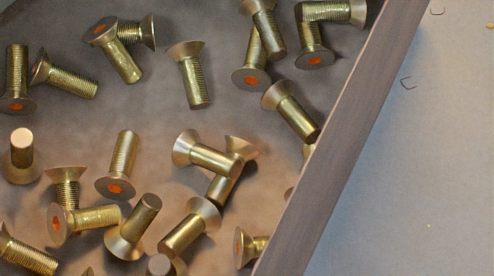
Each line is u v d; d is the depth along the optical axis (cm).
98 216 97.4
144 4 106.0
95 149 102.2
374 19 105.8
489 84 105.4
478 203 101.2
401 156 102.6
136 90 104.3
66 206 98.1
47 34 104.4
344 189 101.4
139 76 103.2
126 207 100.3
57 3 105.0
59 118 103.0
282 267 81.8
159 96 104.2
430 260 99.2
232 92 104.5
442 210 100.9
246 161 100.4
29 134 96.6
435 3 108.3
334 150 82.8
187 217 97.4
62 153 102.0
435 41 106.8
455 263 99.2
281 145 102.7
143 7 106.0
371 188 101.5
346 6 103.5
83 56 104.5
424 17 107.7
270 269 76.1
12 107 101.1
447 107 104.5
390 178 101.9
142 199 95.1
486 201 101.3
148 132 102.9
